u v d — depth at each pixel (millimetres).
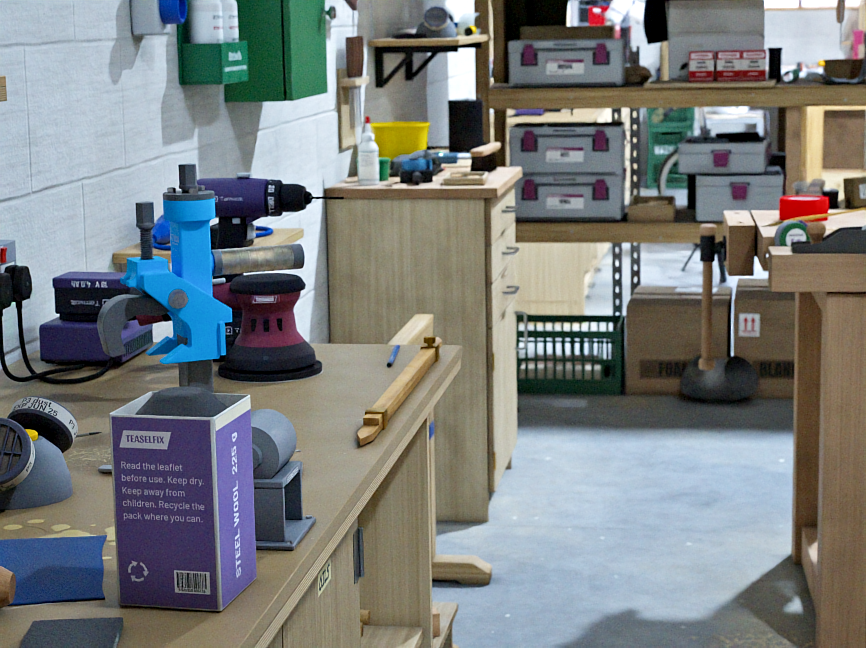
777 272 3690
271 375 2498
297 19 3852
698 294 6688
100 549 1726
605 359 6507
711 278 4355
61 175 2881
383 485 2770
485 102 6287
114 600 1579
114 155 3136
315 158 4728
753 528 4828
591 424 6068
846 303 3696
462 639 4018
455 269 4824
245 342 2528
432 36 5489
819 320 4397
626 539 4750
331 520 1815
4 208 2649
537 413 6247
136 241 3260
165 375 2561
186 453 1522
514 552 4654
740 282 6745
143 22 3211
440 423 4904
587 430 5982
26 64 2730
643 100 6203
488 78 6297
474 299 4830
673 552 4629
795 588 4326
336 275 4878
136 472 1536
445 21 5449
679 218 6402
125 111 3193
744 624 4082
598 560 4574
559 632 4052
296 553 1706
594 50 6238
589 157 6301
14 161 2686
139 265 2215
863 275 3670
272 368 2504
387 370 2568
